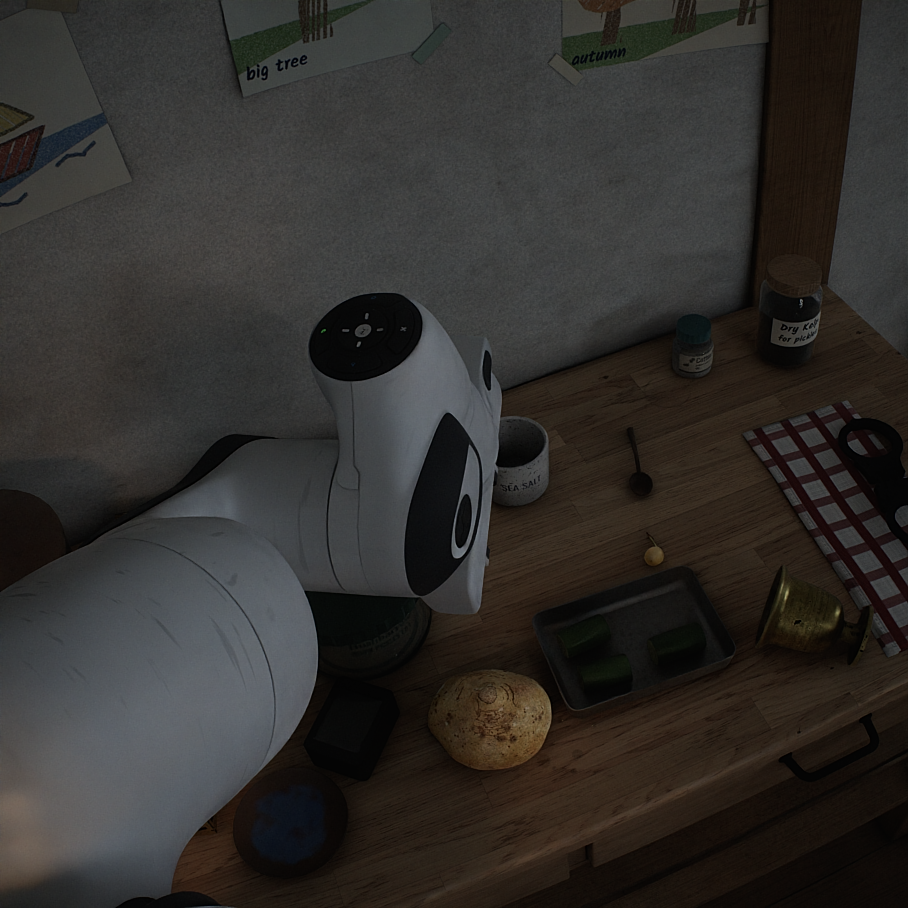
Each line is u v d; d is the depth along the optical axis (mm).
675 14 1079
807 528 1153
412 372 548
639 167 1219
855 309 1561
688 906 1435
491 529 1225
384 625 1019
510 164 1152
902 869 1620
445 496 557
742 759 970
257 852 958
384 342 550
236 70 956
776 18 1113
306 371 1259
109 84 917
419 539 549
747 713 1004
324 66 986
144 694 279
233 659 318
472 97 1073
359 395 547
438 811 978
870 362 1339
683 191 1270
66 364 1120
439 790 994
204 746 296
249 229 1090
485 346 713
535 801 972
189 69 937
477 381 689
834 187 1341
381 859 950
